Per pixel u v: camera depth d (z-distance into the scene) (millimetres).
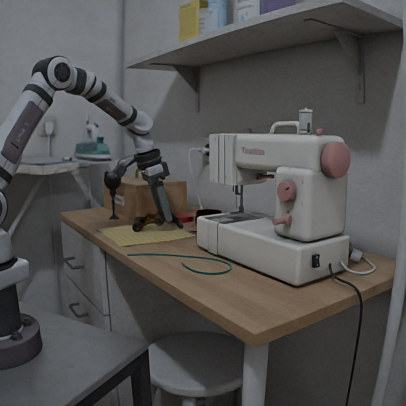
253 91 1142
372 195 851
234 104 1220
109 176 1199
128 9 1795
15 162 697
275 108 1076
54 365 685
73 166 1396
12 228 1464
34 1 1602
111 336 811
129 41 1807
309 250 668
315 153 652
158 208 1098
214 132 1320
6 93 1612
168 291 711
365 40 811
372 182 848
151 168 1002
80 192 1875
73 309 1204
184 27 1176
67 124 1792
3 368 650
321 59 923
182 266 796
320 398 1020
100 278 1034
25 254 1762
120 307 1073
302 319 570
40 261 1806
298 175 666
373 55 801
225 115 1263
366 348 887
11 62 1600
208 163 1366
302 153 666
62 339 786
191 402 888
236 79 1199
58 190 1813
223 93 1259
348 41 800
